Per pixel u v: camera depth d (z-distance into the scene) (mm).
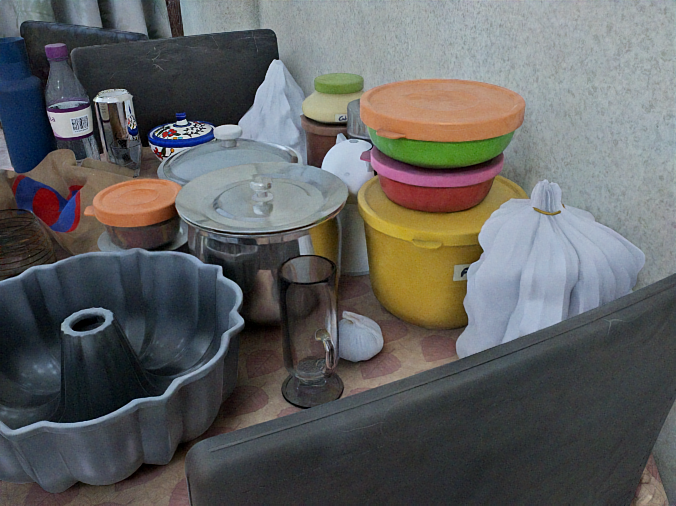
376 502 370
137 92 1222
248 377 633
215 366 496
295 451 318
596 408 438
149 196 744
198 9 1697
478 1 788
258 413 589
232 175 747
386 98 647
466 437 373
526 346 378
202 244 654
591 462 489
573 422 430
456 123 567
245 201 683
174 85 1246
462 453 380
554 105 704
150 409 468
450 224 625
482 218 635
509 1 736
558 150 713
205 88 1273
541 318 514
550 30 686
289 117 1069
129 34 1289
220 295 609
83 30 1363
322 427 325
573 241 510
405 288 659
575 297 505
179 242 752
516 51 743
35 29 1435
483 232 557
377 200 677
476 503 424
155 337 667
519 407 383
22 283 621
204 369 487
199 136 1091
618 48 609
